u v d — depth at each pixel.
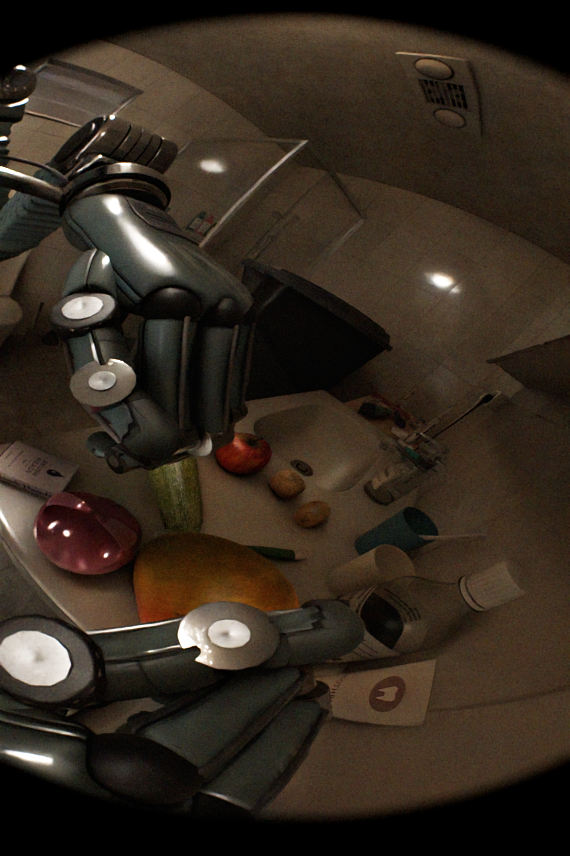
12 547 0.162
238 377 0.134
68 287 0.076
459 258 1.377
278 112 0.748
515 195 0.776
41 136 0.400
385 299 1.662
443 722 0.065
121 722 0.167
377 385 1.825
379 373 1.801
